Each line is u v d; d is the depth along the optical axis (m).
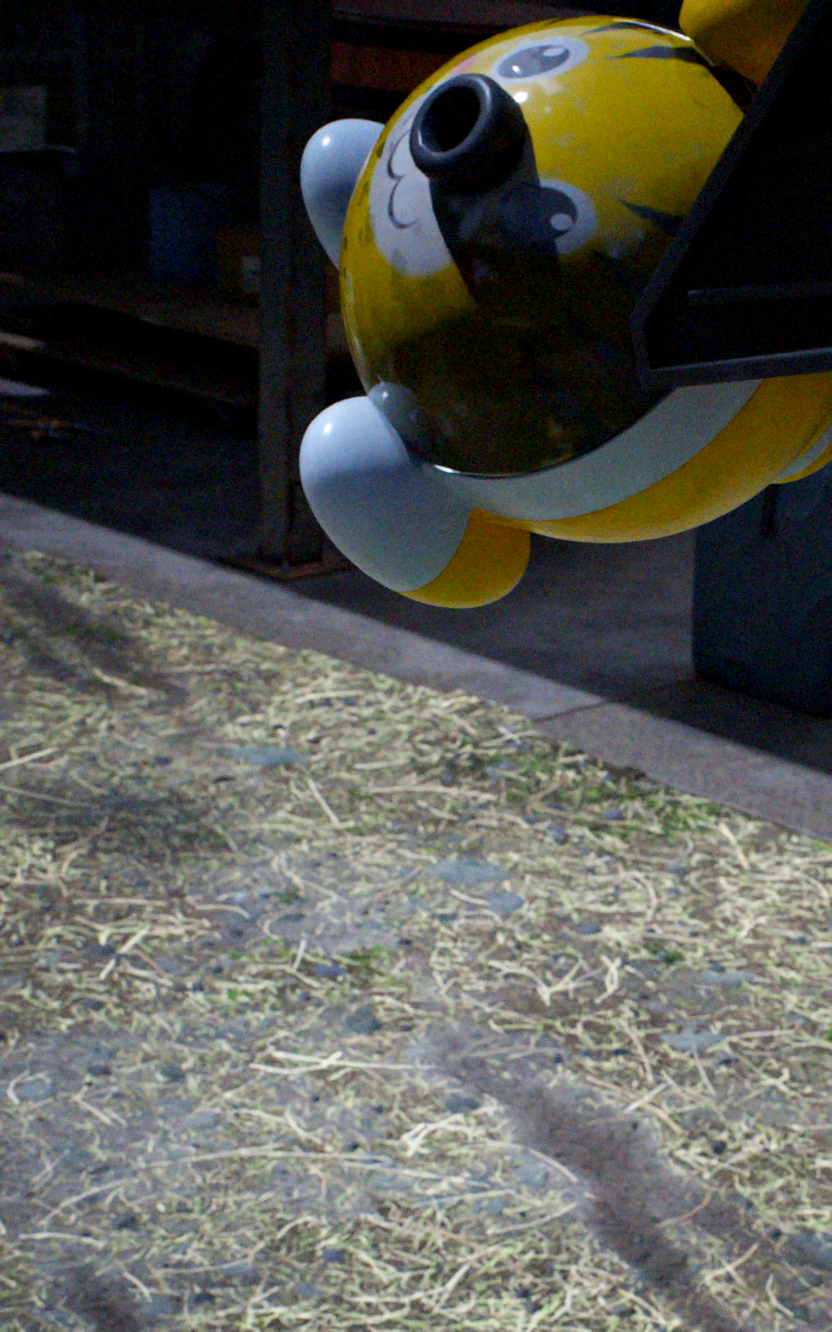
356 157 0.469
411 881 3.407
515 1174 2.707
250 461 5.383
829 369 0.388
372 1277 2.503
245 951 3.172
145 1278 2.475
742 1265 2.568
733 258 0.407
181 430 5.601
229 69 6.913
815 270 0.400
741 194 0.400
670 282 0.409
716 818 3.689
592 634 4.436
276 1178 2.667
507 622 4.467
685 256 0.404
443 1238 2.579
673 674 4.263
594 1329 2.444
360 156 0.470
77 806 3.573
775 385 0.437
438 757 3.845
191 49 6.937
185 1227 2.566
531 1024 3.037
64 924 3.210
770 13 0.428
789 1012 3.113
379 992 3.090
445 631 4.397
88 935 3.185
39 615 4.350
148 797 3.621
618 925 3.318
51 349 5.809
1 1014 2.971
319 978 3.115
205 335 6.061
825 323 0.402
